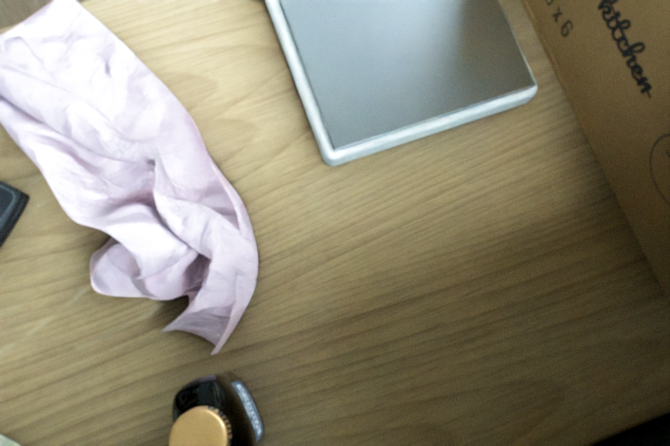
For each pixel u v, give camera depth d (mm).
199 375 466
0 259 483
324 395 464
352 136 466
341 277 483
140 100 510
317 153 505
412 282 483
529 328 476
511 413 463
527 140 510
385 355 471
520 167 505
